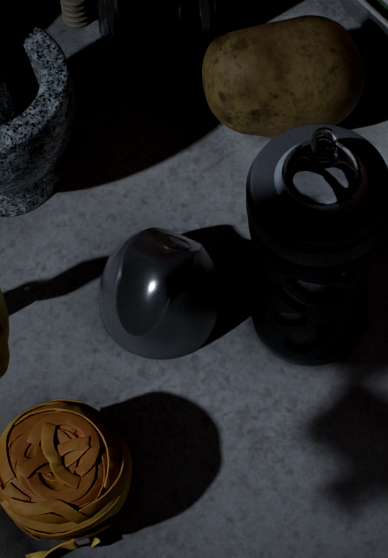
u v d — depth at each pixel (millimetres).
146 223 806
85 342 770
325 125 660
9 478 675
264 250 660
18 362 765
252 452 735
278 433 739
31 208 811
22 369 763
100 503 672
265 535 712
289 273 661
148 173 823
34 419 689
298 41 781
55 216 810
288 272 661
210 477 728
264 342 756
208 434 740
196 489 725
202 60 862
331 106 786
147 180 820
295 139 656
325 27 785
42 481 676
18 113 767
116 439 690
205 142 832
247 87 780
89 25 880
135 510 721
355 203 635
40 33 758
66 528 673
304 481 725
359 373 755
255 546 709
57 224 808
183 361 762
